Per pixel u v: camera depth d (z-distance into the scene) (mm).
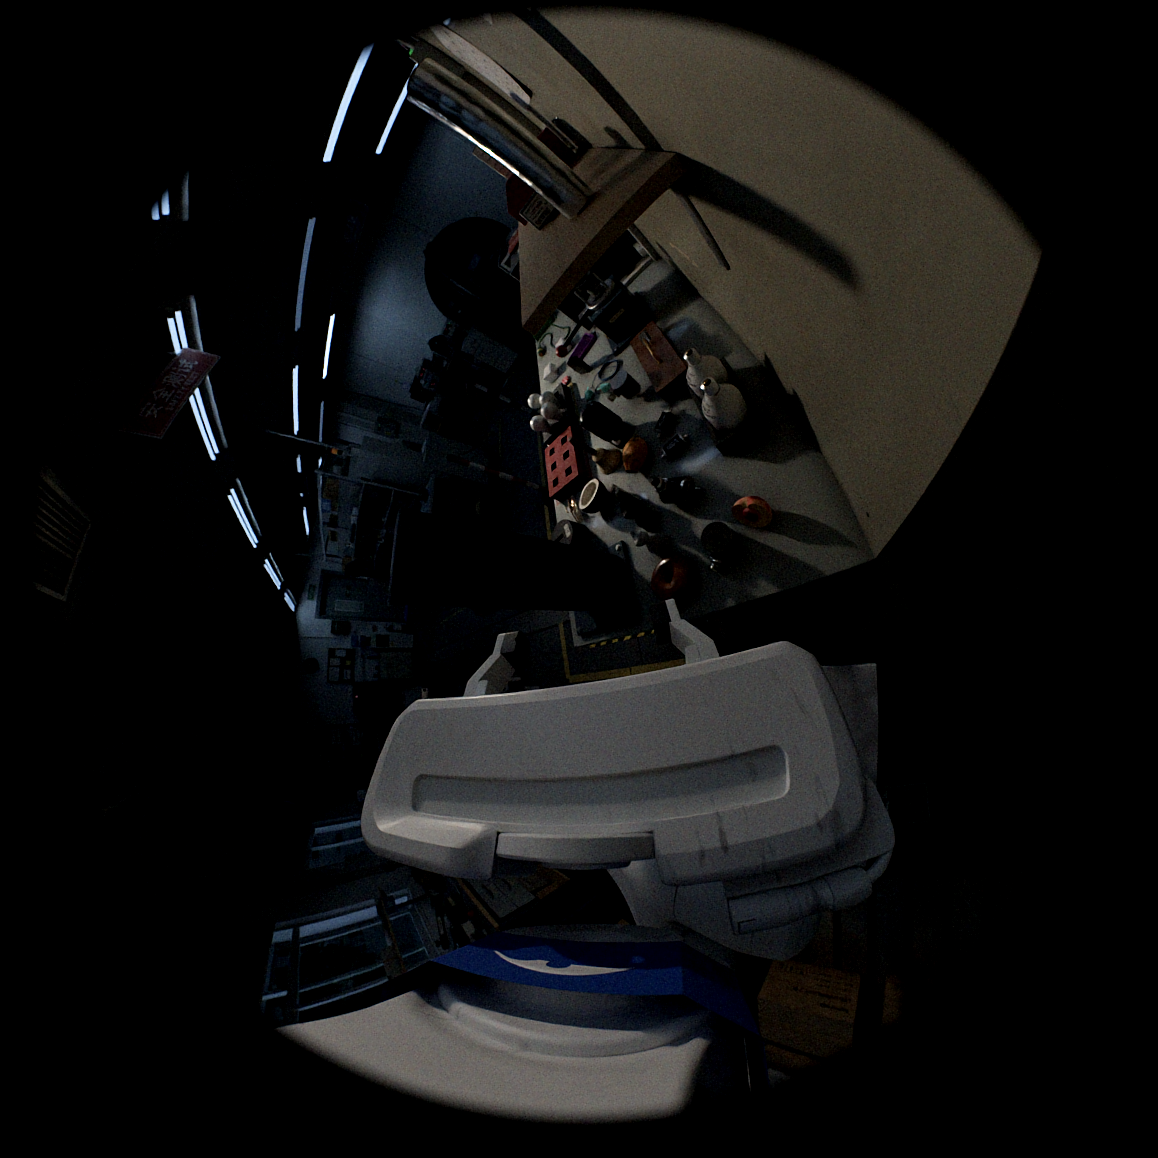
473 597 415
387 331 3948
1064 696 297
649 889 209
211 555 2171
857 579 864
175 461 1311
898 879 451
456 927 1125
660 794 77
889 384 111
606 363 864
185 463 1450
